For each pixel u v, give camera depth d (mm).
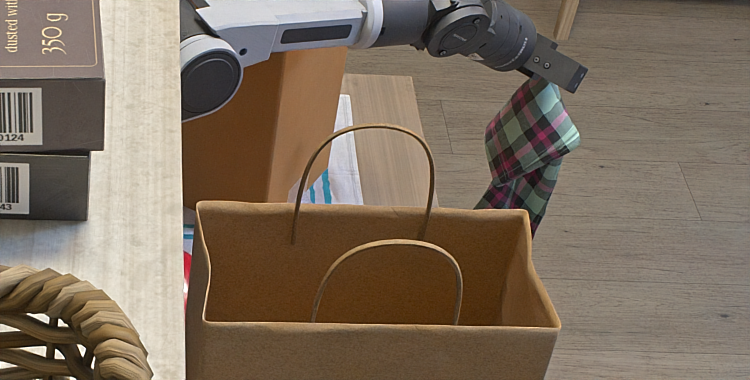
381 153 1668
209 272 1049
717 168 3130
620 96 3303
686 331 2764
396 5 1157
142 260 644
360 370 1049
